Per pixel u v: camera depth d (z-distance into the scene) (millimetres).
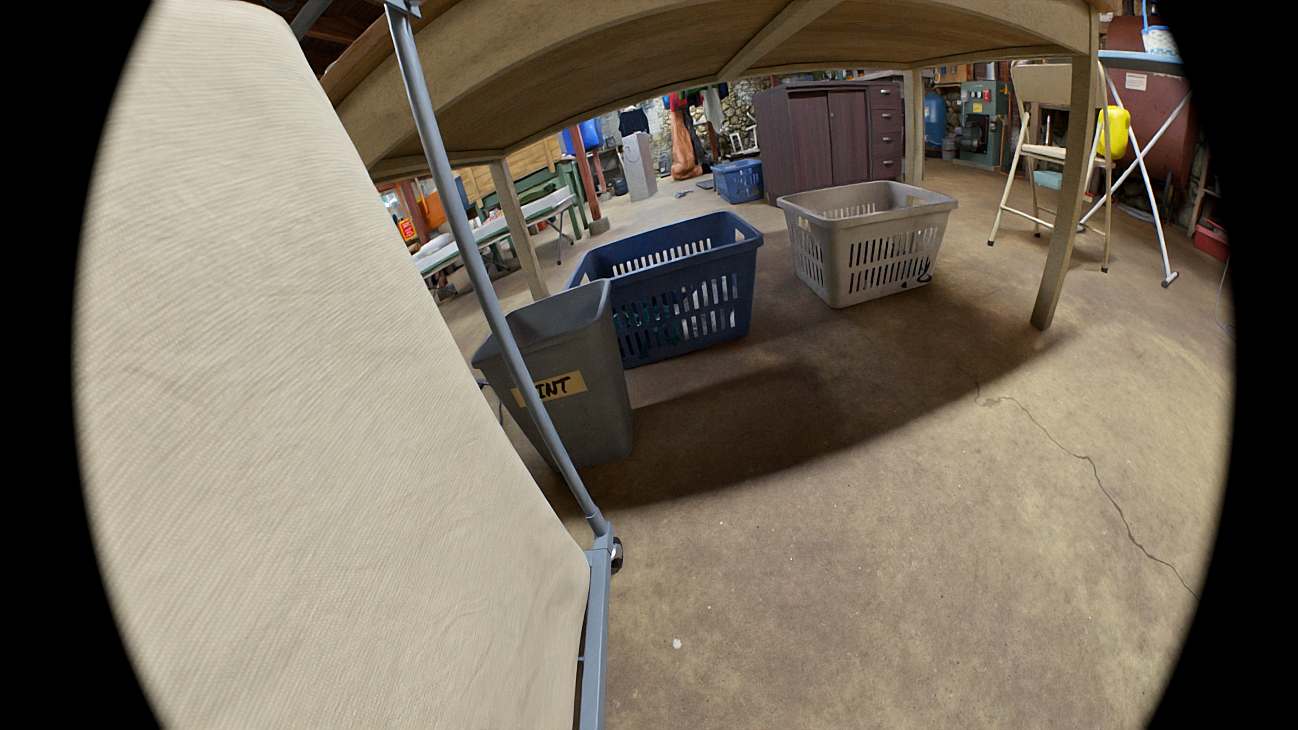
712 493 579
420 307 186
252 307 69
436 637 130
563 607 305
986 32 334
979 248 970
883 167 1846
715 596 428
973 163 2316
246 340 65
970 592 273
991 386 499
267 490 65
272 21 58
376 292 145
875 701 242
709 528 524
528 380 332
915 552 358
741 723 282
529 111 633
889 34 481
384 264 154
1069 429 325
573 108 784
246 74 52
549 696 221
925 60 680
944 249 1045
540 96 558
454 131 504
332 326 112
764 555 456
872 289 890
